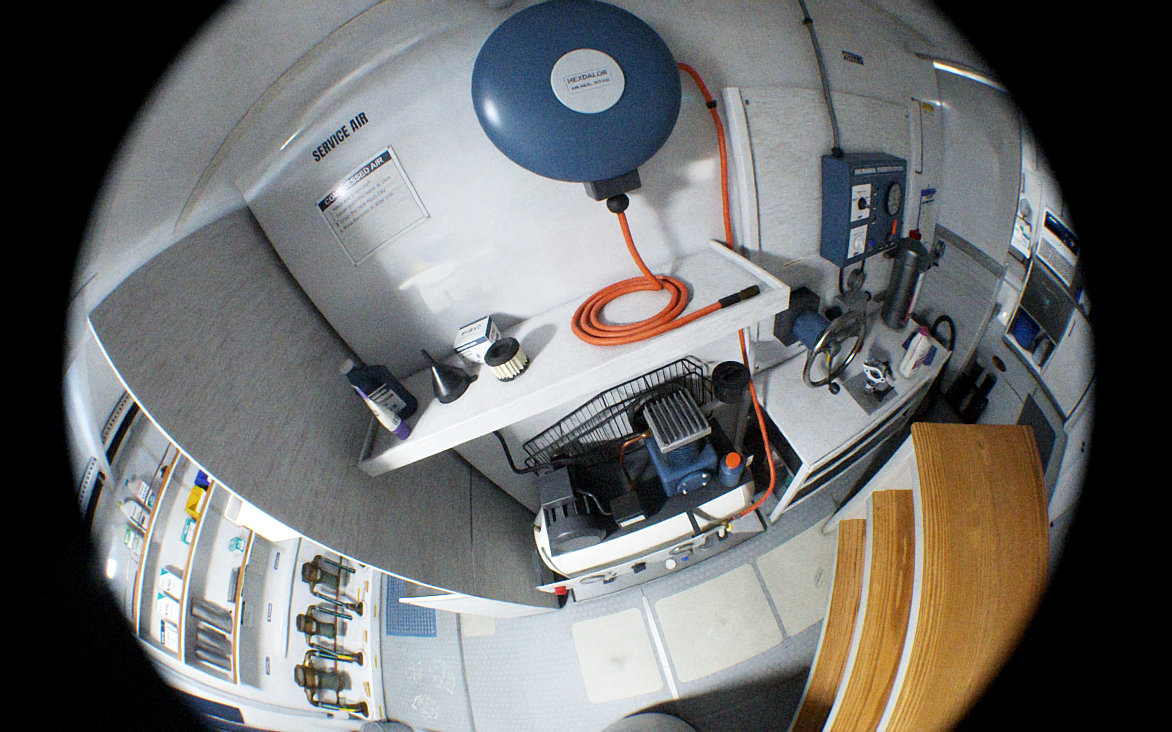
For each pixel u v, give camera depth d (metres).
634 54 0.286
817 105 0.434
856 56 0.293
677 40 0.358
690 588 1.131
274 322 0.448
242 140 0.204
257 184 0.333
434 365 0.594
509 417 0.545
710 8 0.290
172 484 0.531
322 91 0.270
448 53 0.320
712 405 0.759
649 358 0.524
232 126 0.148
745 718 0.585
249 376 0.358
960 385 0.957
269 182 0.347
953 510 0.285
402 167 0.451
